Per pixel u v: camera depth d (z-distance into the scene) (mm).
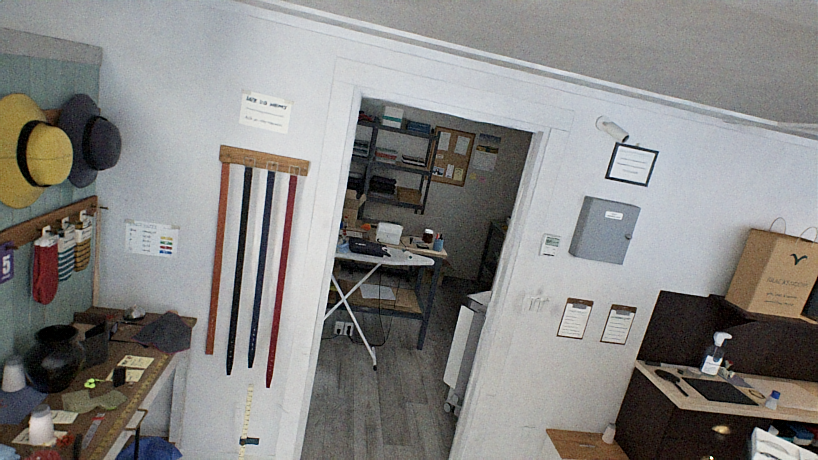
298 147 2079
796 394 2634
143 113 1954
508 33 1344
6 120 1340
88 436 1415
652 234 2455
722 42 980
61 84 1660
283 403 2399
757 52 1001
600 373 2654
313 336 2323
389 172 5704
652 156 2323
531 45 1451
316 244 2194
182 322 2094
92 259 2075
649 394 2509
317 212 2153
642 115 2268
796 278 2408
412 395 3446
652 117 2278
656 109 2248
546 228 2360
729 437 2414
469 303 3143
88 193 1951
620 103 2215
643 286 2535
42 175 1404
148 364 1796
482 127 5715
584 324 2543
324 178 2115
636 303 2559
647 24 961
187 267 2156
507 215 6078
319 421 2973
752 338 2731
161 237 2102
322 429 2909
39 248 1596
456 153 5747
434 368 3874
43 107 1580
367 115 5315
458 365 3103
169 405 2331
